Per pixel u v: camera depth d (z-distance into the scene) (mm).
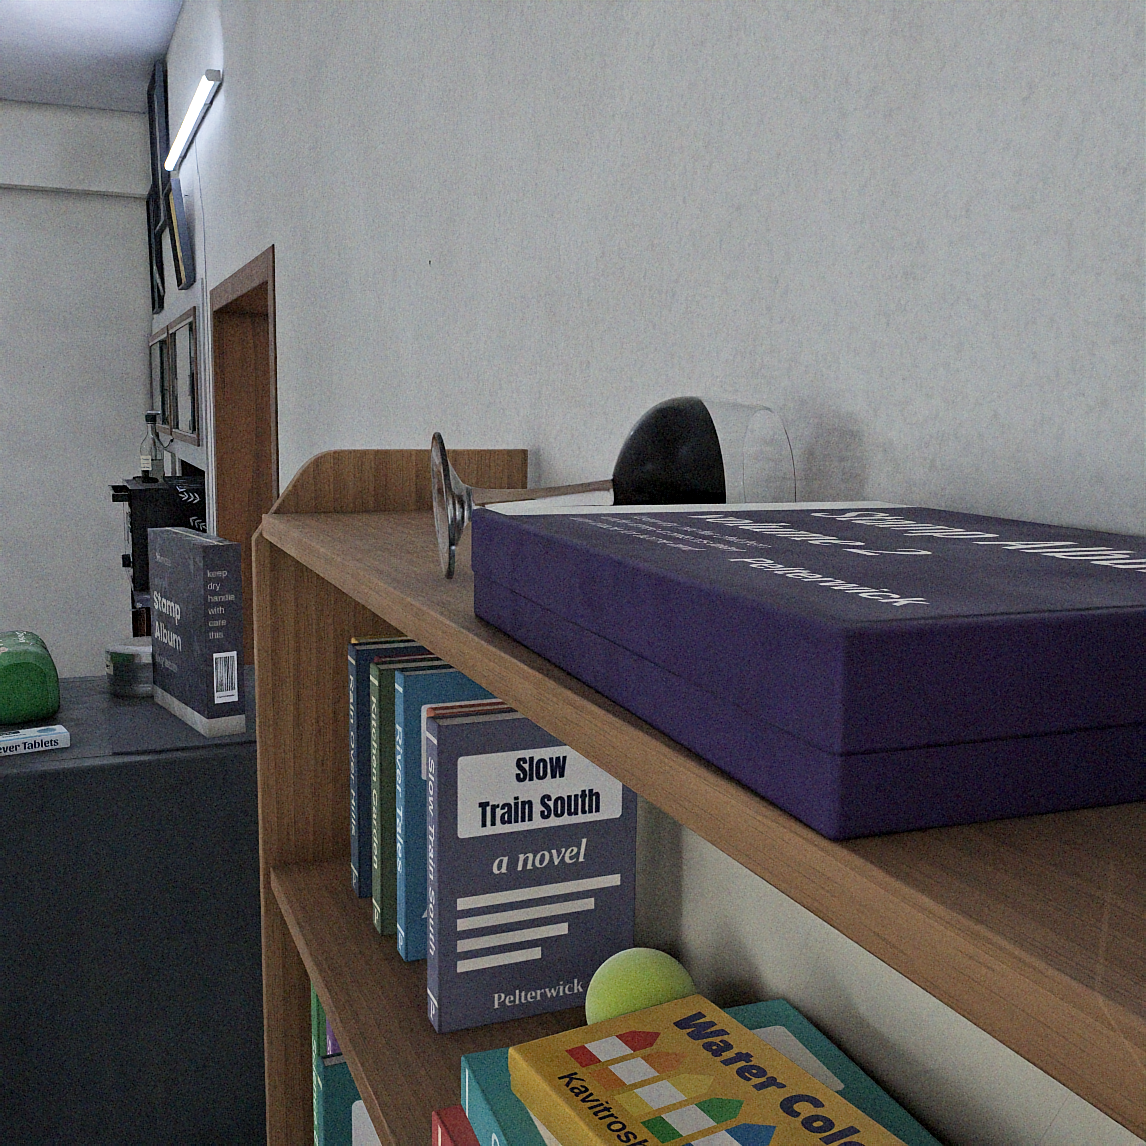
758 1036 609
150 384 5190
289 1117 1016
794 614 253
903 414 581
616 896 757
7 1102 1588
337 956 822
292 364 2113
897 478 588
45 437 5095
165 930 1639
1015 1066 504
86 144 4908
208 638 1672
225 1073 1699
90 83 4508
